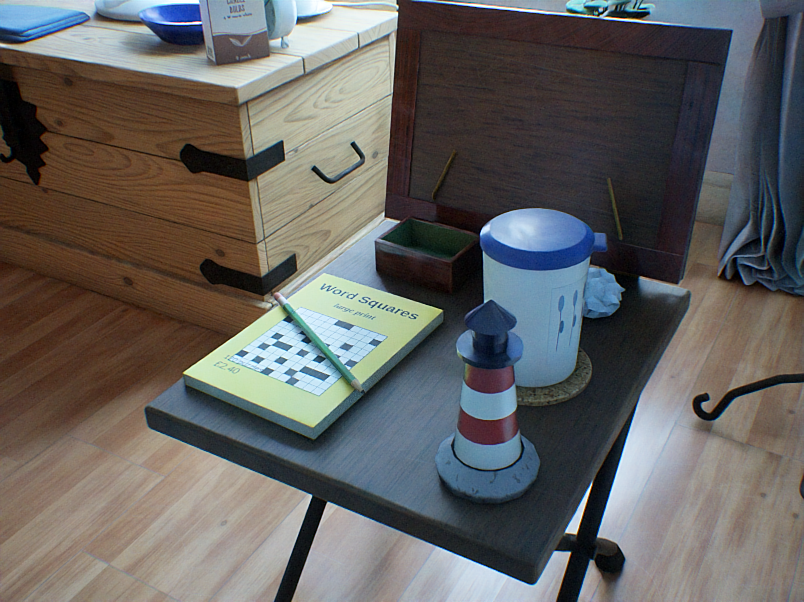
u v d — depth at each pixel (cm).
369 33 146.4
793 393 130.7
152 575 104.8
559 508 58.8
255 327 76.8
